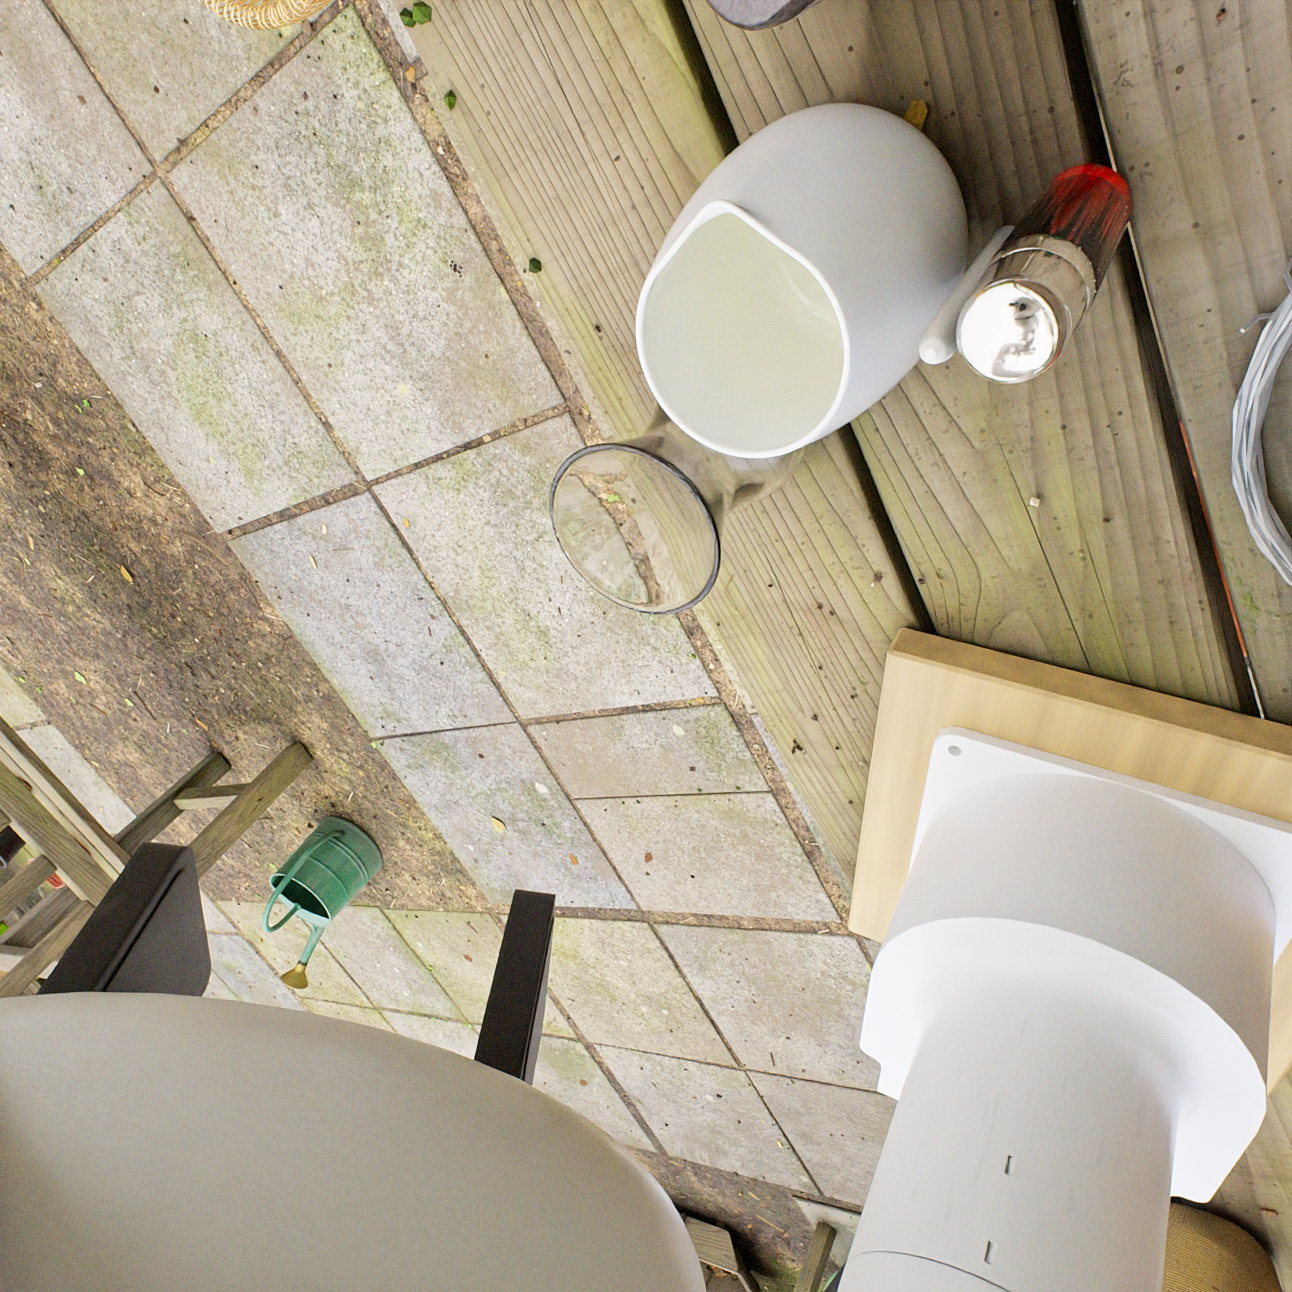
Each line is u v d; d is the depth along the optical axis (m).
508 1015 0.087
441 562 1.750
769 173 0.246
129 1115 0.060
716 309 0.317
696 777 1.774
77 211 1.651
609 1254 0.065
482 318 1.393
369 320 1.495
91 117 1.516
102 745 2.970
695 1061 2.421
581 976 2.432
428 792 2.250
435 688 1.993
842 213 0.242
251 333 1.630
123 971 0.089
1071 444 0.324
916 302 0.258
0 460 2.252
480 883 2.392
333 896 2.434
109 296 1.740
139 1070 0.063
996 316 0.226
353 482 1.739
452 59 0.345
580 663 1.737
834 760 0.458
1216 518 0.318
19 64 1.522
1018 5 0.265
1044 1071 0.310
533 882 2.272
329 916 2.435
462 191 1.298
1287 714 0.345
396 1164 0.062
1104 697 0.358
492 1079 0.071
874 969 0.379
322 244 1.452
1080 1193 0.286
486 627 1.800
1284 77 0.251
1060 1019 0.322
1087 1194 0.286
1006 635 0.377
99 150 1.548
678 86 0.315
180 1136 0.060
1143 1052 0.320
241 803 2.241
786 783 1.672
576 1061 2.736
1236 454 0.293
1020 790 0.375
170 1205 0.056
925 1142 0.307
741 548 0.410
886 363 0.258
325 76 1.289
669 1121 2.682
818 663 0.427
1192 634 0.343
